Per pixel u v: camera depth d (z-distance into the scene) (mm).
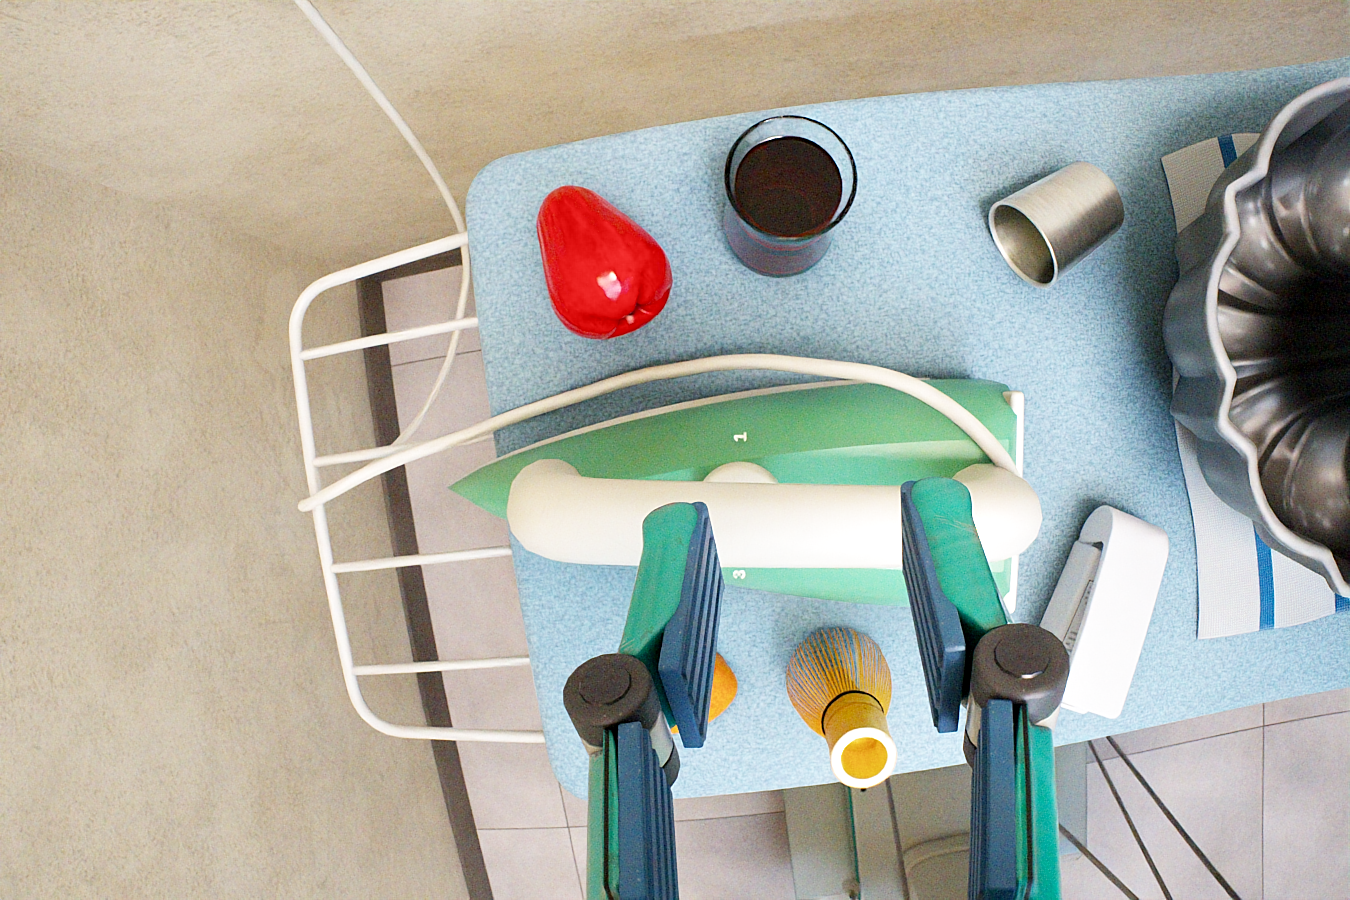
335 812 940
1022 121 370
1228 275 354
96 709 584
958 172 376
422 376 1323
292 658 920
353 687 450
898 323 385
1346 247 342
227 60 506
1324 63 349
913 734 396
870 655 396
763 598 401
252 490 892
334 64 556
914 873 1010
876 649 396
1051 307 375
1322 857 1196
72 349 614
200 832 680
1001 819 87
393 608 1233
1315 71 349
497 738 441
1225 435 279
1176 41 664
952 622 116
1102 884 1247
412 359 1323
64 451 594
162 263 754
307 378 1059
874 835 1065
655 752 117
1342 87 263
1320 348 315
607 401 403
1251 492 278
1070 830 1094
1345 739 1180
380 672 448
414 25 524
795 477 320
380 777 1082
